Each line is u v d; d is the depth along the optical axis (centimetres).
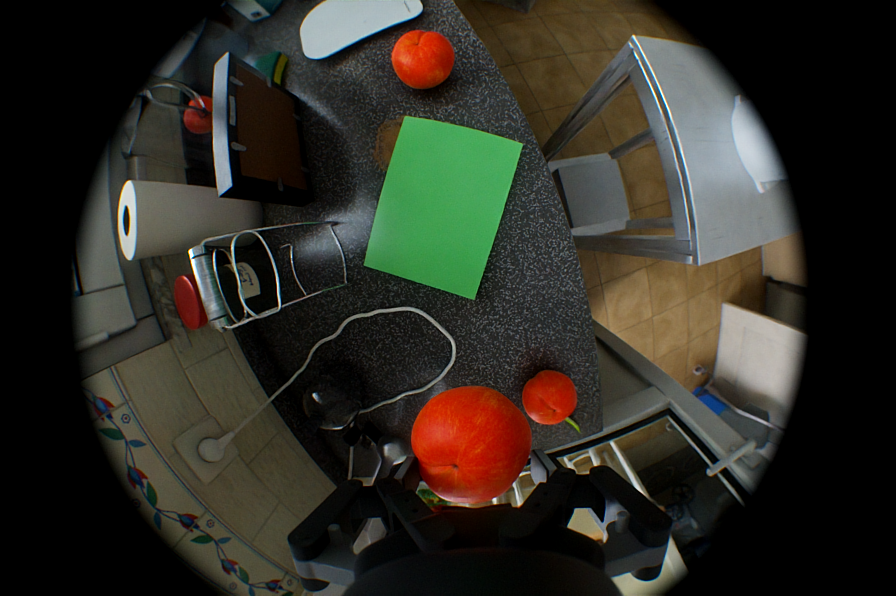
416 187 29.9
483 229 30.2
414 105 27.6
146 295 22.5
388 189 30.4
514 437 12.0
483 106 26.6
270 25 23.8
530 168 28.1
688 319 109.0
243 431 31.1
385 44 24.9
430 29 23.4
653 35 62.4
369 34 23.1
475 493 11.2
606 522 6.2
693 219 23.0
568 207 85.1
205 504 18.3
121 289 17.3
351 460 38.6
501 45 86.1
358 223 33.1
